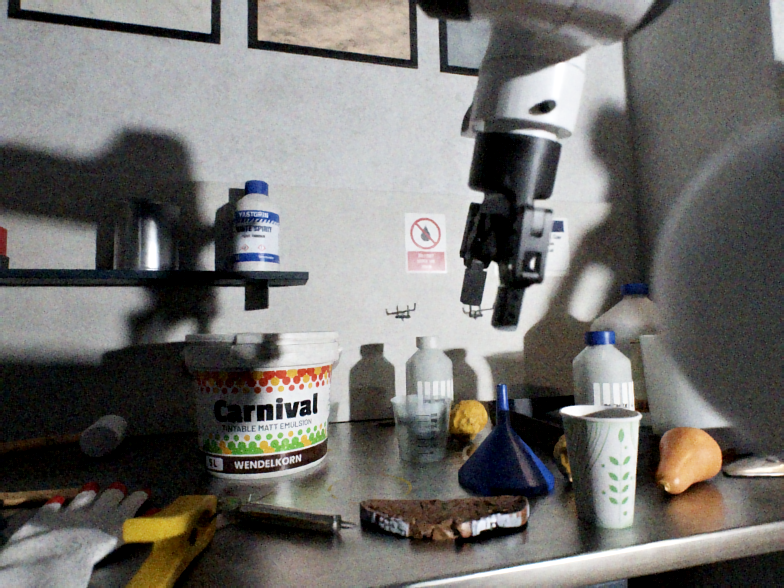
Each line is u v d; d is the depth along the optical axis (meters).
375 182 1.087
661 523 0.466
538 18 0.295
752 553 0.452
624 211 1.224
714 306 0.120
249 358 0.625
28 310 0.868
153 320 0.920
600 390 0.719
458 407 0.806
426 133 1.129
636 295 0.938
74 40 0.948
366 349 1.023
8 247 0.867
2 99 0.908
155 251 0.833
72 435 0.765
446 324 1.075
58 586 0.349
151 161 0.967
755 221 0.111
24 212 0.878
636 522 0.469
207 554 0.421
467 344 1.084
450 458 0.710
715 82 1.044
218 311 0.952
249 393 0.628
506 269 0.372
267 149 1.030
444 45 1.150
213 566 0.399
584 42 0.342
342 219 1.032
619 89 1.285
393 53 1.118
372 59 1.100
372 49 1.106
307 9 1.073
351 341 1.016
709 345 0.124
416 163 1.116
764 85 0.940
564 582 0.400
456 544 0.430
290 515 0.468
